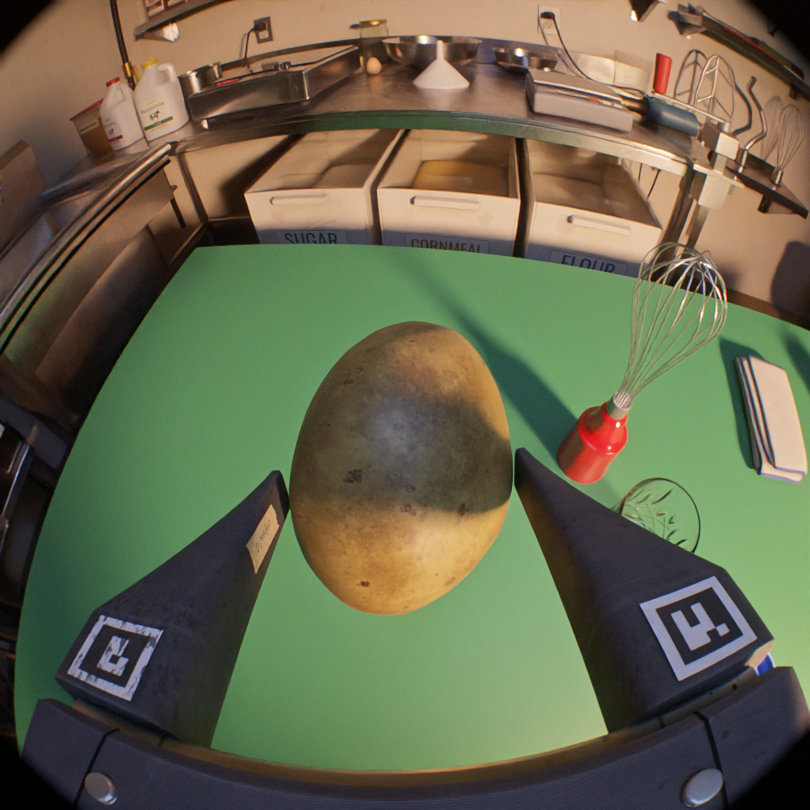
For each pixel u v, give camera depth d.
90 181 0.750
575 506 0.087
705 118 0.858
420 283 0.566
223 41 0.962
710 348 0.478
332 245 0.634
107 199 0.579
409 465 0.097
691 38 0.618
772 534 0.316
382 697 0.286
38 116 0.623
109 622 0.056
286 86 0.650
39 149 0.703
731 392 0.433
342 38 0.970
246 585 0.085
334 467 0.100
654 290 0.547
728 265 1.319
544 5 0.737
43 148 0.719
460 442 0.103
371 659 0.307
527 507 0.109
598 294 0.542
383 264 0.596
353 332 0.520
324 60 0.687
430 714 0.274
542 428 0.427
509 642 0.308
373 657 0.308
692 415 0.420
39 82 0.536
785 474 0.336
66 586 0.331
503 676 0.290
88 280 0.608
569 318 0.516
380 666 0.303
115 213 0.631
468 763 0.241
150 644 0.053
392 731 0.266
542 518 0.094
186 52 0.983
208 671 0.058
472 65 0.933
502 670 0.293
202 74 0.865
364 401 0.102
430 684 0.291
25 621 0.290
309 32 0.950
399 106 0.637
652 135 0.595
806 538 0.297
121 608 0.061
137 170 0.633
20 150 0.602
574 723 0.252
